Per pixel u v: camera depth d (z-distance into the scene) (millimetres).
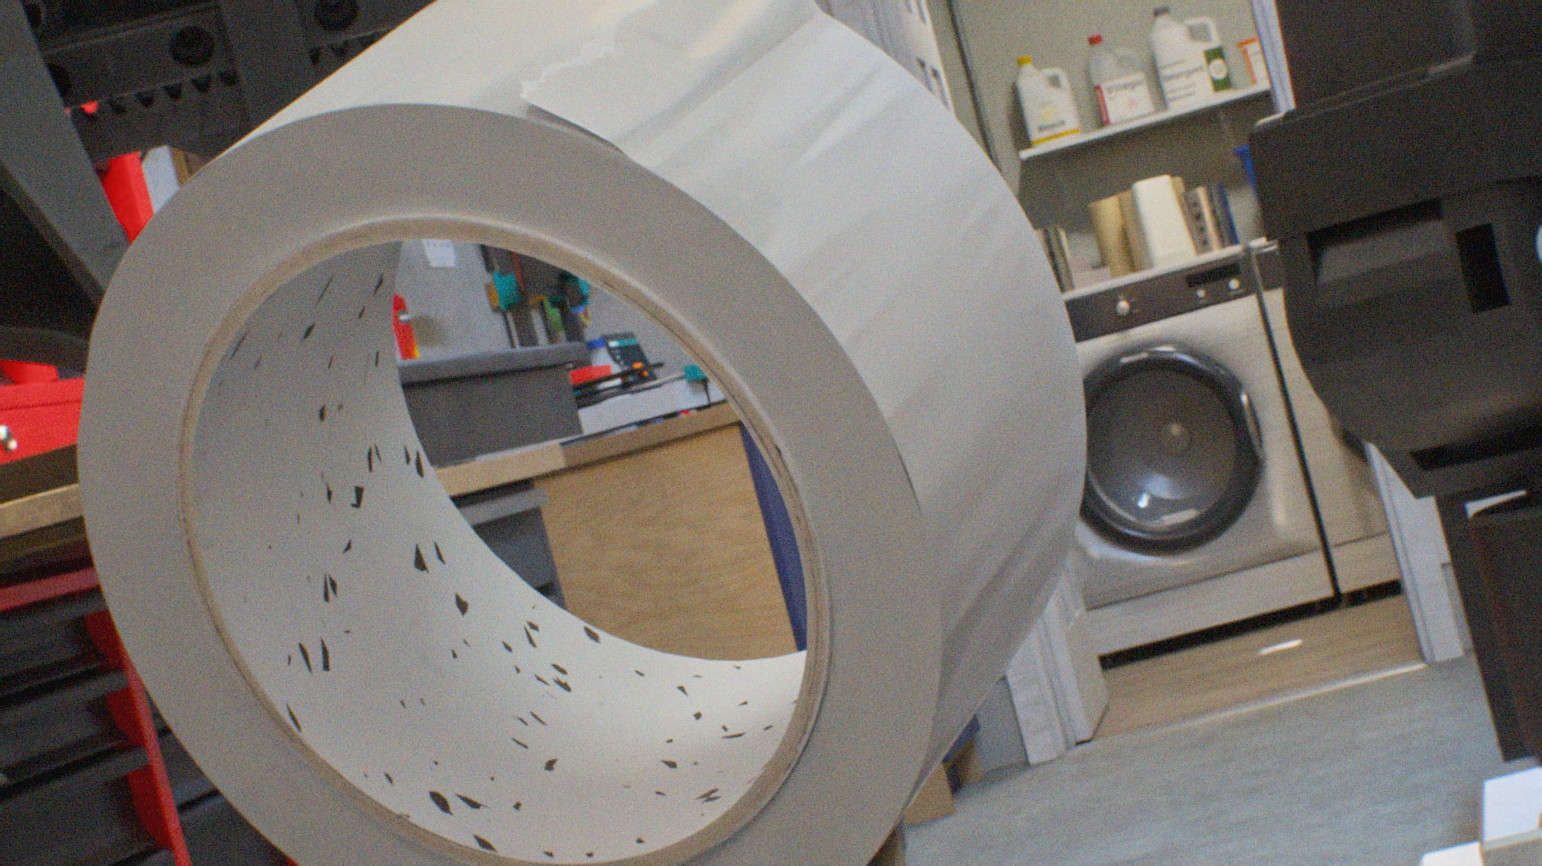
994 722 8354
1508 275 725
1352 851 5819
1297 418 10097
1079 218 11018
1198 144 10948
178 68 520
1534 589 761
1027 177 11038
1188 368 10096
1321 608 10332
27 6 528
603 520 6641
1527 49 736
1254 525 10130
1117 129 10688
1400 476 797
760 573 6597
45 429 3592
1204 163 10948
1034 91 10855
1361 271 755
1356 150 750
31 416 3565
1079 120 10867
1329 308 762
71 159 472
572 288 6863
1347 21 757
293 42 516
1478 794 6057
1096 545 10206
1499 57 731
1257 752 7432
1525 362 732
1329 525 10096
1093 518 10157
